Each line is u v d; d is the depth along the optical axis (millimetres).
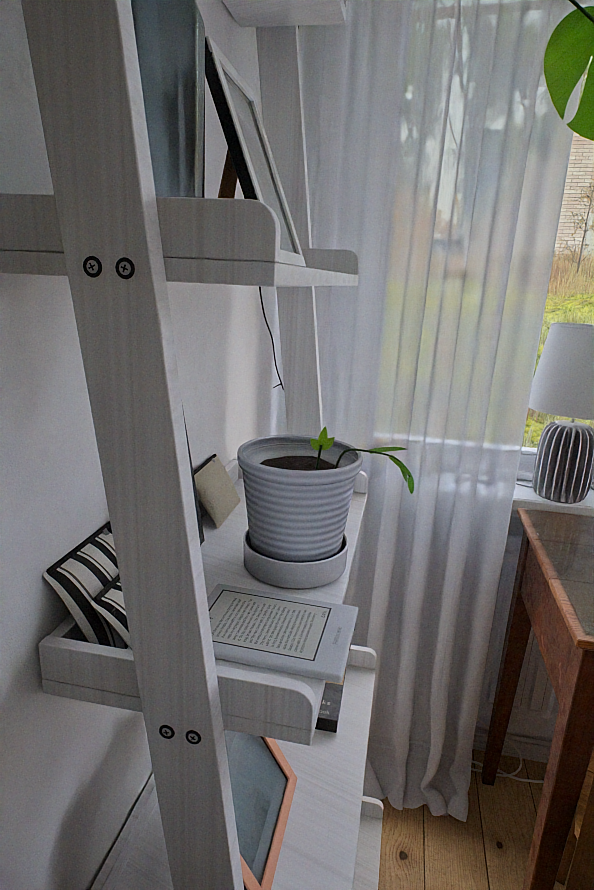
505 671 1326
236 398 969
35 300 429
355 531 792
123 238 342
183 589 402
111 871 628
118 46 313
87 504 531
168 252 358
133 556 403
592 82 614
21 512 438
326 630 551
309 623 560
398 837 1285
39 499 458
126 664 457
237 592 609
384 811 1347
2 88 375
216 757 439
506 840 1291
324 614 577
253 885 618
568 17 612
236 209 343
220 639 529
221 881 475
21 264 381
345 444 692
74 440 499
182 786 454
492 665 1405
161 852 684
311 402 925
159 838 701
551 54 620
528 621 1276
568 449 1231
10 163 389
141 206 334
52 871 536
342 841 708
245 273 352
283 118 818
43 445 456
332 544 643
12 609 439
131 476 385
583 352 1142
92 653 461
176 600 406
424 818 1334
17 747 463
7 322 401
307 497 600
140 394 367
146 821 716
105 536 555
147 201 338
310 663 503
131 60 322
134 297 350
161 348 356
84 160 333
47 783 512
